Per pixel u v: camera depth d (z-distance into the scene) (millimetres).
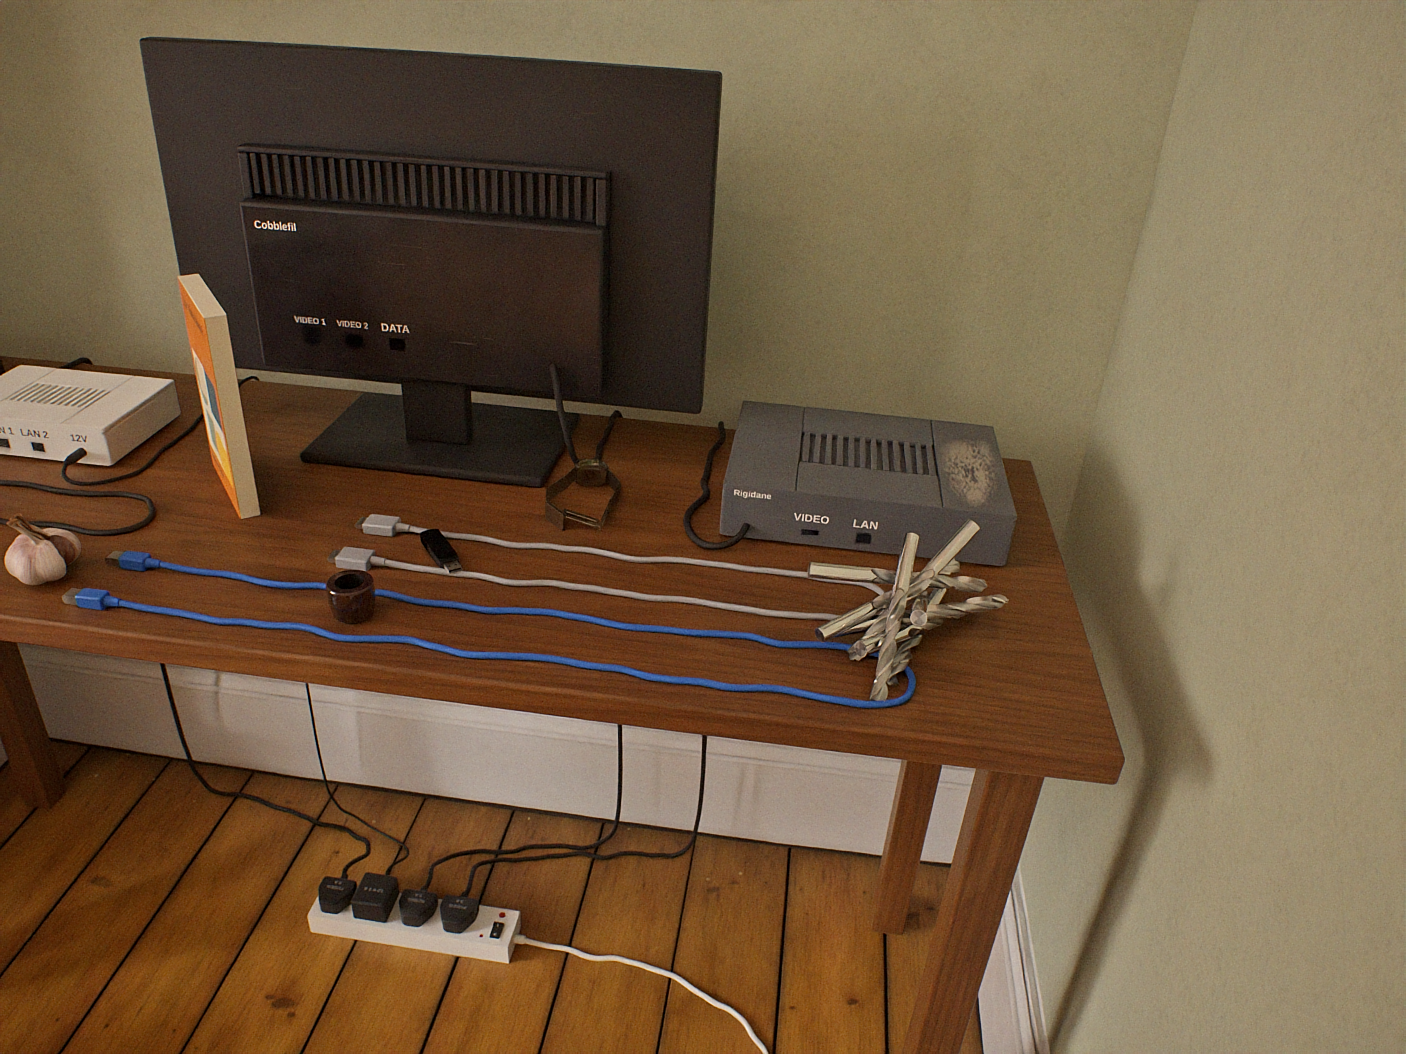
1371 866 571
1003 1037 1238
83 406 1069
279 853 1547
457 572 917
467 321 1032
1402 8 628
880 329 1222
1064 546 1315
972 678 837
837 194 1152
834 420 1112
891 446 1079
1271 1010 660
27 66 1186
